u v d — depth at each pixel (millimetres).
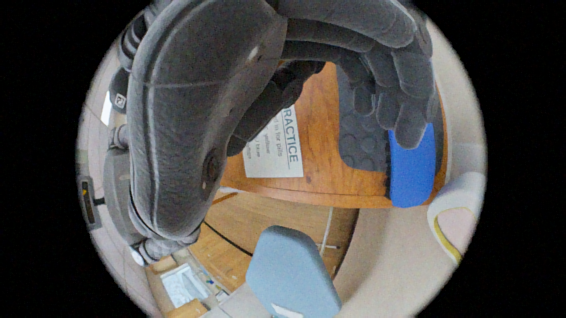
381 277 130
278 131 156
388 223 238
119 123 861
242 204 1538
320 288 132
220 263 1288
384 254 185
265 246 177
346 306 184
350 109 107
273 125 158
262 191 185
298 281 155
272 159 166
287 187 161
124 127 143
